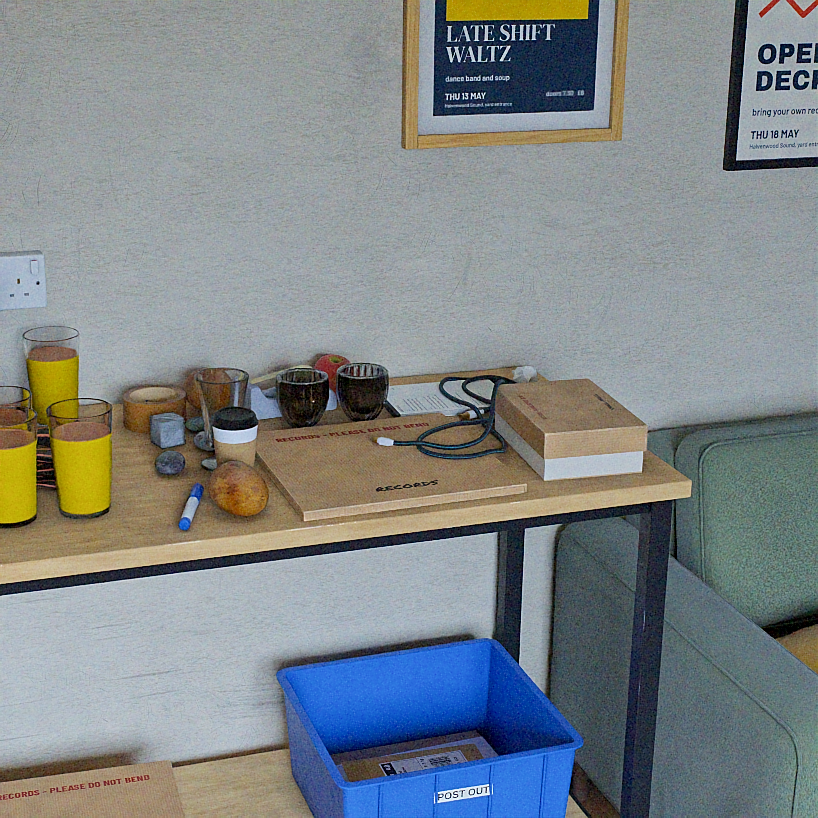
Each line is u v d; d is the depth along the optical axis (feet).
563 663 9.468
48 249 8.014
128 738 9.052
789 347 9.755
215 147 8.141
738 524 8.849
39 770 8.924
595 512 7.324
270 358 8.612
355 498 6.940
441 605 9.486
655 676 7.729
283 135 8.243
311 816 8.528
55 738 8.895
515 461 7.548
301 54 8.139
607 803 9.956
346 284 8.626
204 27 7.928
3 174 7.821
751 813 7.443
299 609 9.165
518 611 9.412
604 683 8.898
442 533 7.080
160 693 9.030
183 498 7.034
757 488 8.850
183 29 7.896
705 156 9.131
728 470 8.811
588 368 9.313
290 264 8.480
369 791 7.719
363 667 8.910
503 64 8.489
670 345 9.456
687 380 9.576
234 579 8.961
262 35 8.040
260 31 8.030
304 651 9.265
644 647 7.650
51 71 7.743
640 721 7.787
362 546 6.963
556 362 9.227
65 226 8.007
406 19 8.200
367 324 8.743
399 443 7.555
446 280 8.822
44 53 7.705
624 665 8.632
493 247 8.856
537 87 8.597
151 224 8.154
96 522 6.755
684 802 8.108
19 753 8.848
